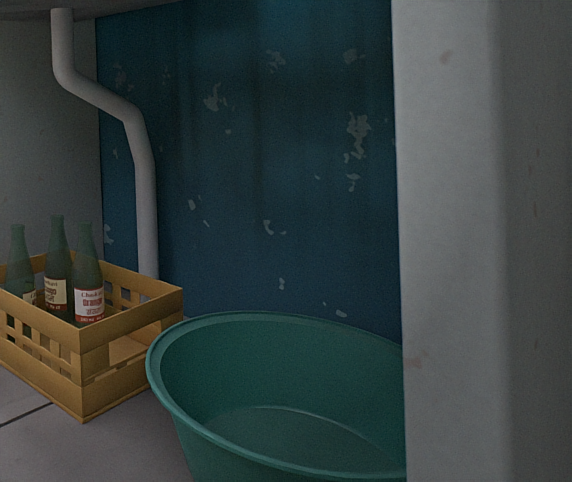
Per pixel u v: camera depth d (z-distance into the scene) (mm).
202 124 987
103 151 1226
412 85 330
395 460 622
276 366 745
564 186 365
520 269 311
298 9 824
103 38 1210
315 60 805
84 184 1202
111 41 1188
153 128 1091
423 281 329
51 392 773
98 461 649
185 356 721
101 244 1228
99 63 1225
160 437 688
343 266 783
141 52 1111
